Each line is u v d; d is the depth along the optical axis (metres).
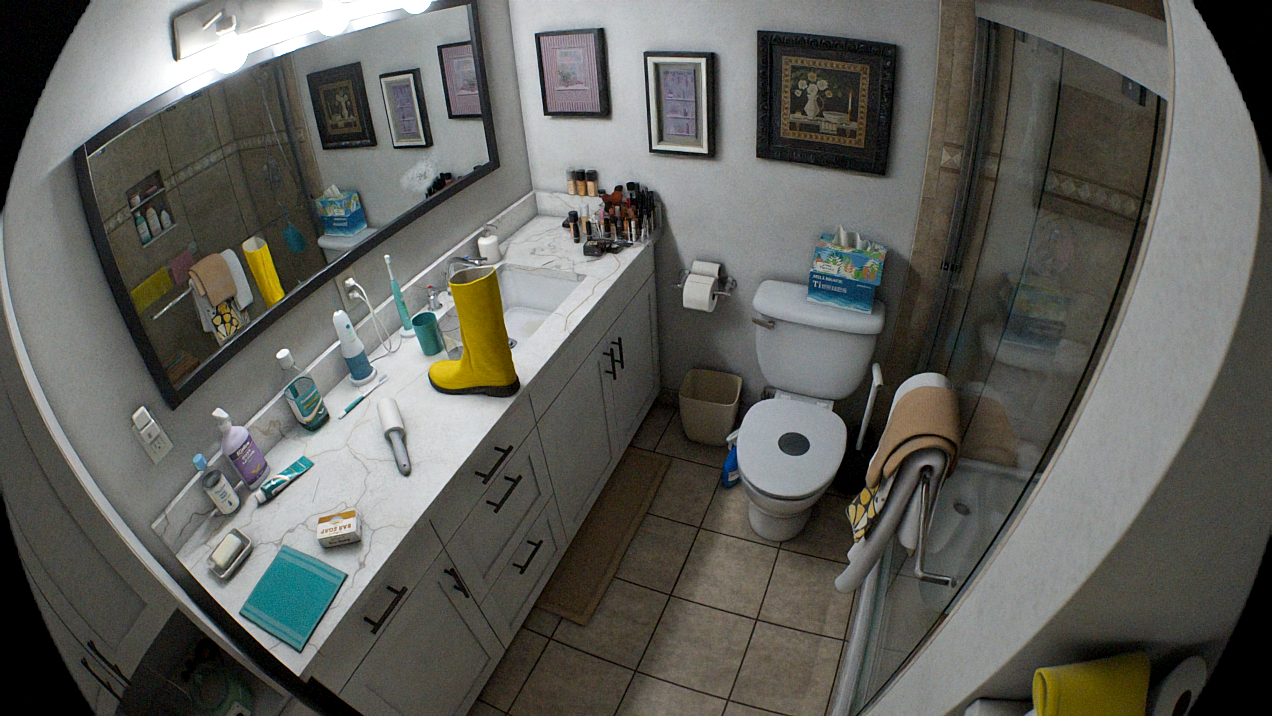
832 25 1.448
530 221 2.230
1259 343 0.119
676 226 2.093
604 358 1.941
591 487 2.071
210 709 0.768
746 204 1.930
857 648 1.554
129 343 0.836
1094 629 0.255
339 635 0.885
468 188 1.863
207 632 0.743
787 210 1.882
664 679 1.622
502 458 1.363
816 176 1.767
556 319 1.645
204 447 1.068
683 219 2.064
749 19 1.536
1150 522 0.197
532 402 1.538
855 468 2.098
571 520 1.934
